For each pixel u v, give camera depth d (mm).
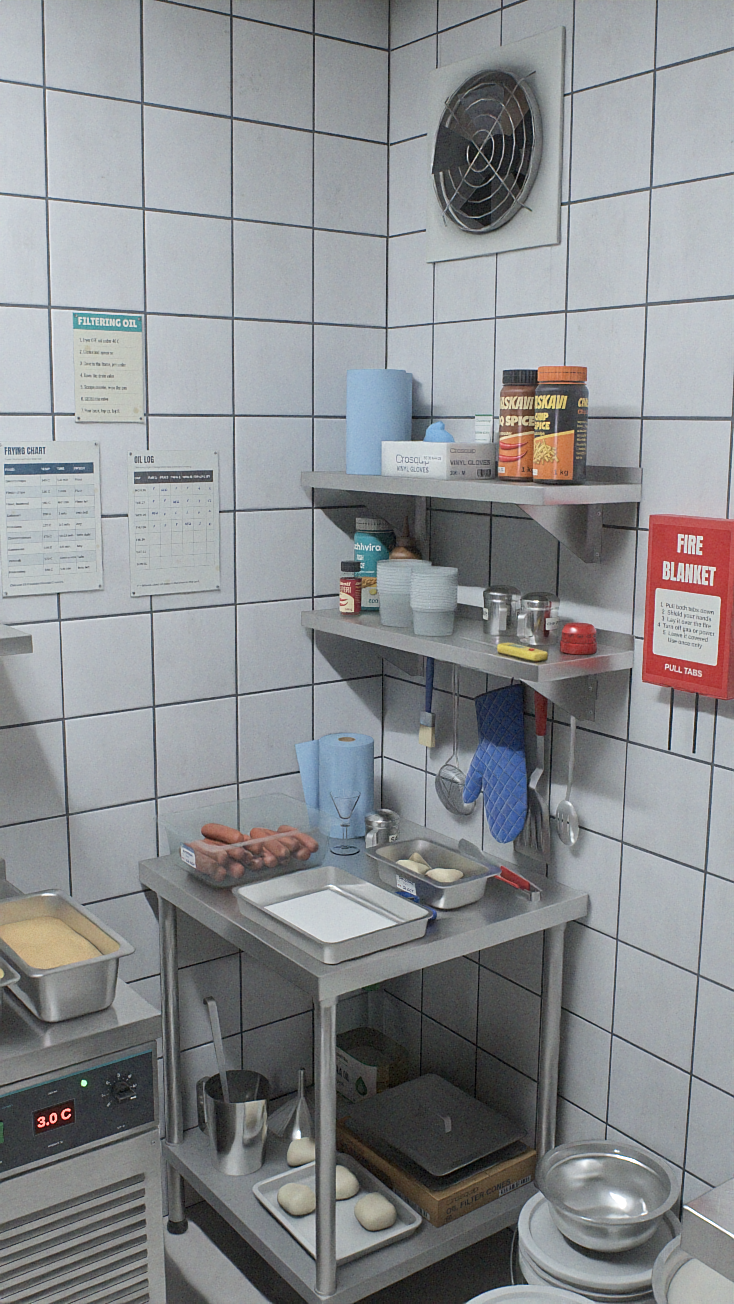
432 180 2613
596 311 2298
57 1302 1878
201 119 2462
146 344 2470
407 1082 2798
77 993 1872
